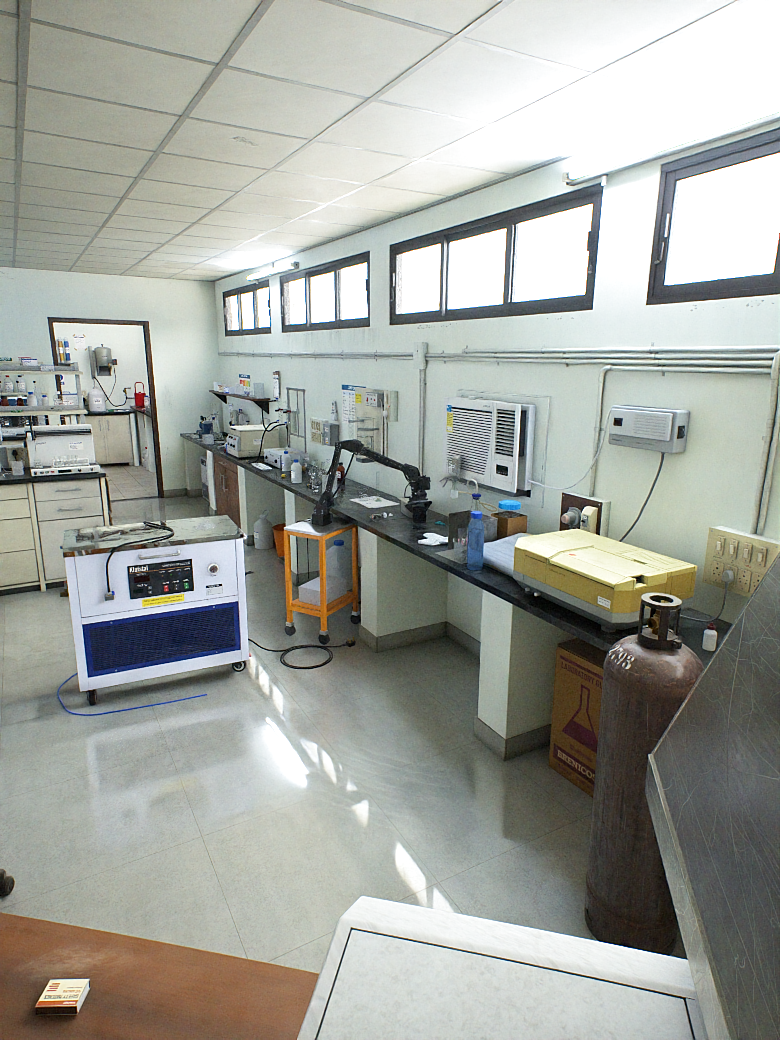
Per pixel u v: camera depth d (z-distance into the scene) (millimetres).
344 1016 518
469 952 573
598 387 2813
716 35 1802
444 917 645
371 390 4639
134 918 2100
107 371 10319
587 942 629
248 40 1821
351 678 3608
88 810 2582
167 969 935
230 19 1712
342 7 1644
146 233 4736
